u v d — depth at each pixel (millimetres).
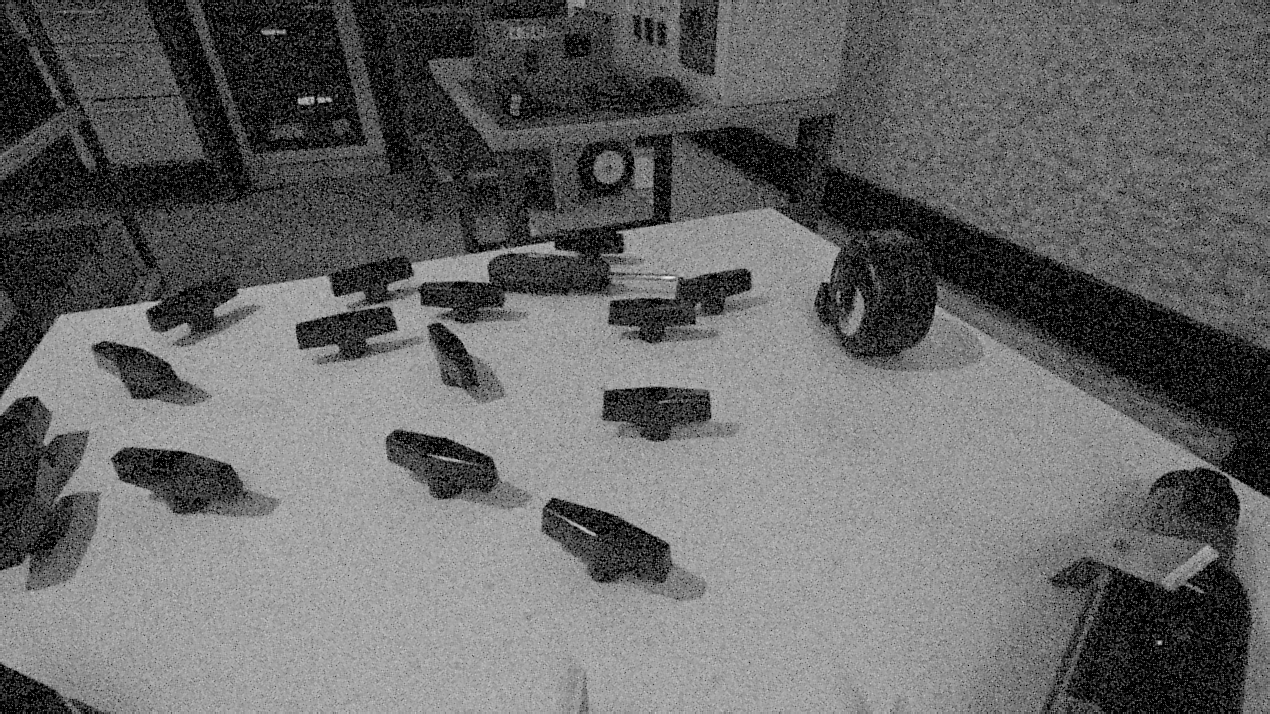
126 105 2504
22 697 220
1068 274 652
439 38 3364
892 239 408
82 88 2435
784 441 367
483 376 423
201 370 430
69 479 345
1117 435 371
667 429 365
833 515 320
